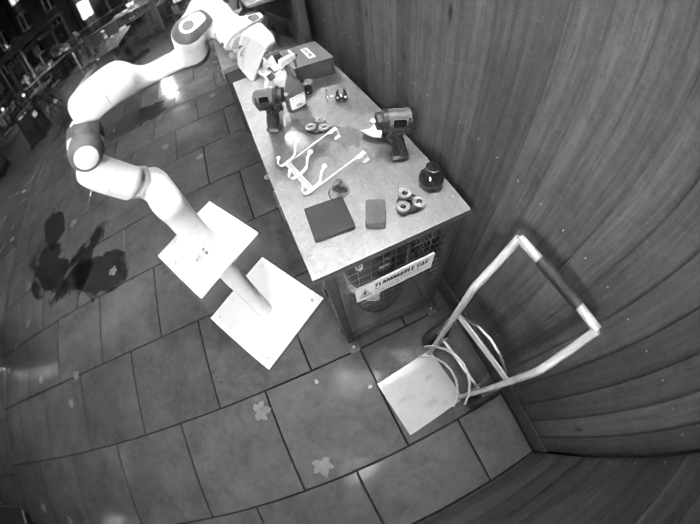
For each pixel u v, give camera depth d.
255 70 0.711
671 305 0.444
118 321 1.894
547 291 0.885
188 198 2.415
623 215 0.520
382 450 1.419
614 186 0.521
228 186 2.428
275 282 1.936
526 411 1.284
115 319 1.904
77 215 2.541
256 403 1.585
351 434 1.474
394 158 1.109
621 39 0.332
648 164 0.416
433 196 1.027
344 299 1.818
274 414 1.553
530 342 1.080
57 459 1.327
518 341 1.162
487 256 1.175
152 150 2.869
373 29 1.150
